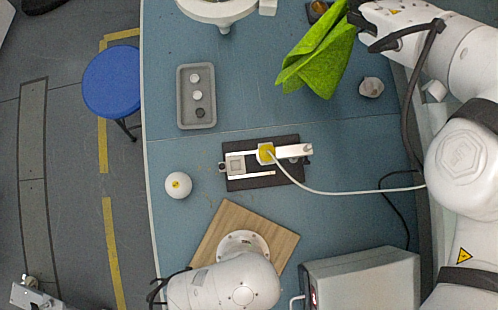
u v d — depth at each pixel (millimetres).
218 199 749
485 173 162
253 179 746
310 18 806
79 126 1575
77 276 1457
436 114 420
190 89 784
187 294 412
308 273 638
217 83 791
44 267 1458
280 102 783
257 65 798
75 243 1484
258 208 746
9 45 1662
